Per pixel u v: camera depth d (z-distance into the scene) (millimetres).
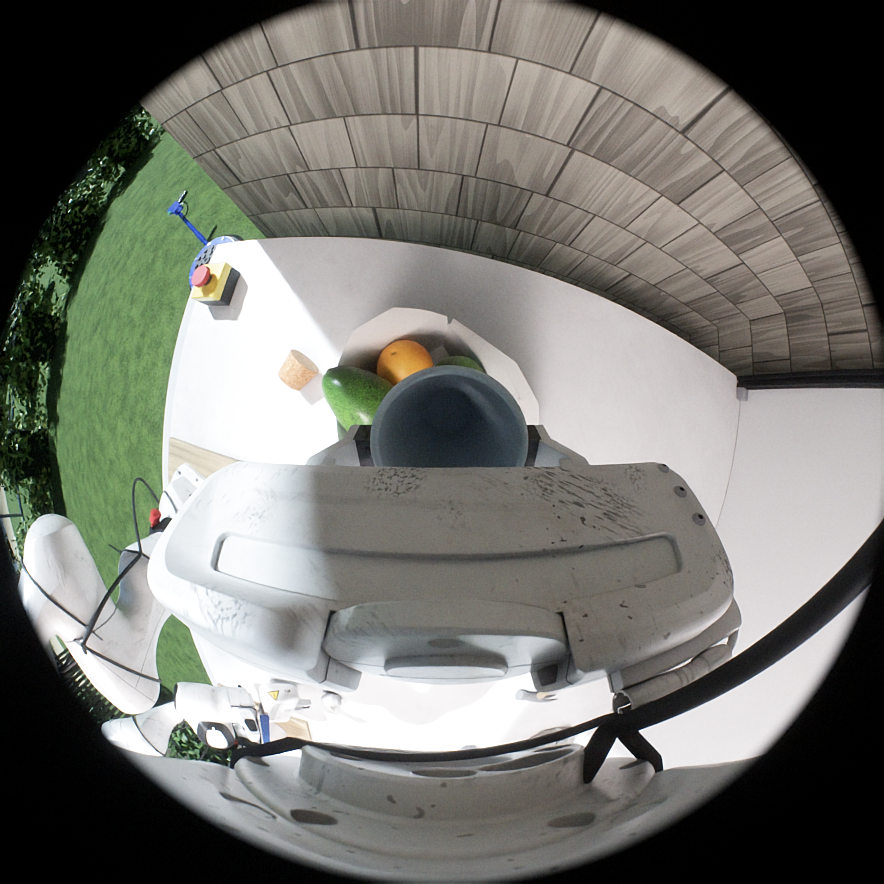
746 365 451
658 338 433
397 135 275
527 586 63
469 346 331
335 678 57
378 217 531
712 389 449
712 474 465
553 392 430
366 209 499
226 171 281
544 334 423
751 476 397
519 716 493
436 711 475
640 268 492
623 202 318
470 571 68
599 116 161
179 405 397
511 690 479
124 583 160
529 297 417
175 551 54
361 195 446
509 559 71
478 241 592
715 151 103
